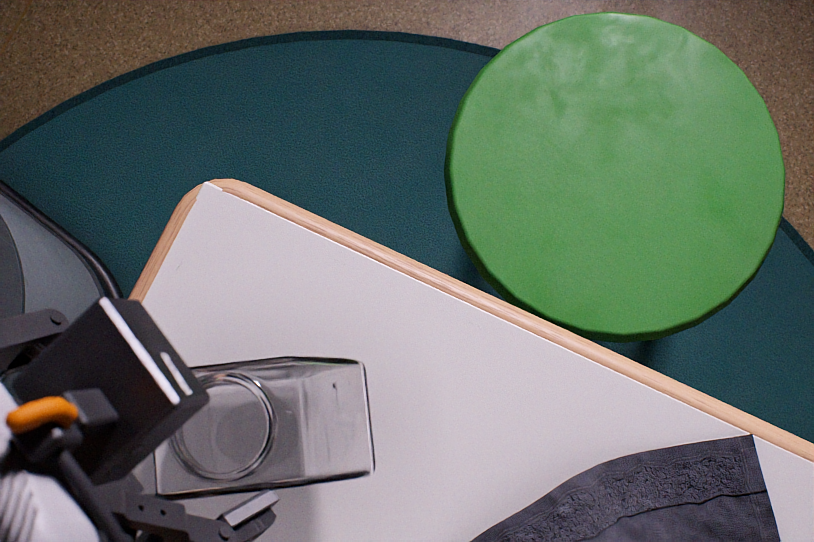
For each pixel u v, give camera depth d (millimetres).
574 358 537
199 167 1089
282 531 521
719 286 765
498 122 788
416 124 1097
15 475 264
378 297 543
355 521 522
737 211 775
